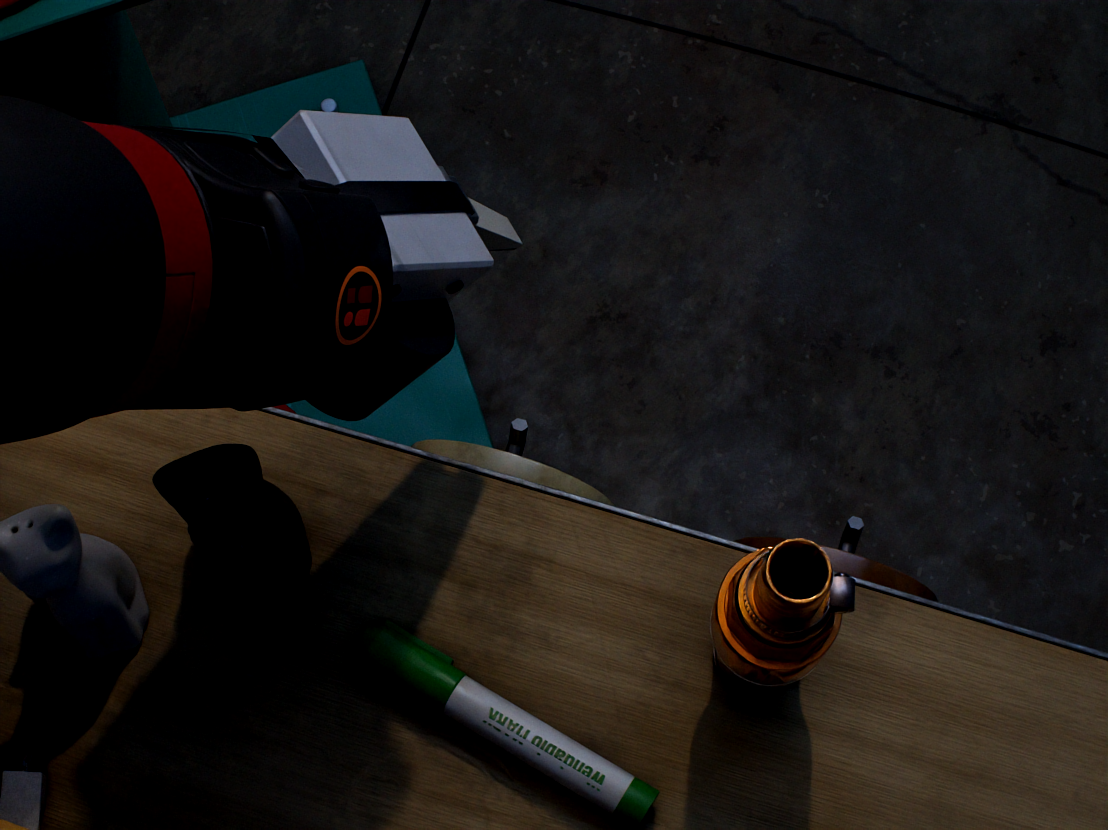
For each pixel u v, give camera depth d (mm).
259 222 464
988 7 1770
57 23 987
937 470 1621
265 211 463
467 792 691
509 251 1724
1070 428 1622
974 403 1638
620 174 1740
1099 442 1616
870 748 682
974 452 1623
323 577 722
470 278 578
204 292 471
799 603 575
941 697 686
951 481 1617
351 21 1820
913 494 1616
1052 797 669
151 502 738
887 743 682
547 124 1764
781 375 1662
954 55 1754
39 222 412
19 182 410
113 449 746
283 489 735
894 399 1646
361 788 695
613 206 1730
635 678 699
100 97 1185
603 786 669
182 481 624
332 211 481
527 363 1686
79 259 422
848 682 691
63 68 1130
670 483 1639
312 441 740
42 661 721
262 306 466
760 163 1732
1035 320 1658
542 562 716
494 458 787
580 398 1671
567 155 1751
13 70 1113
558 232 1726
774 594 578
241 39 1825
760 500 1627
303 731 703
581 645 705
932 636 693
